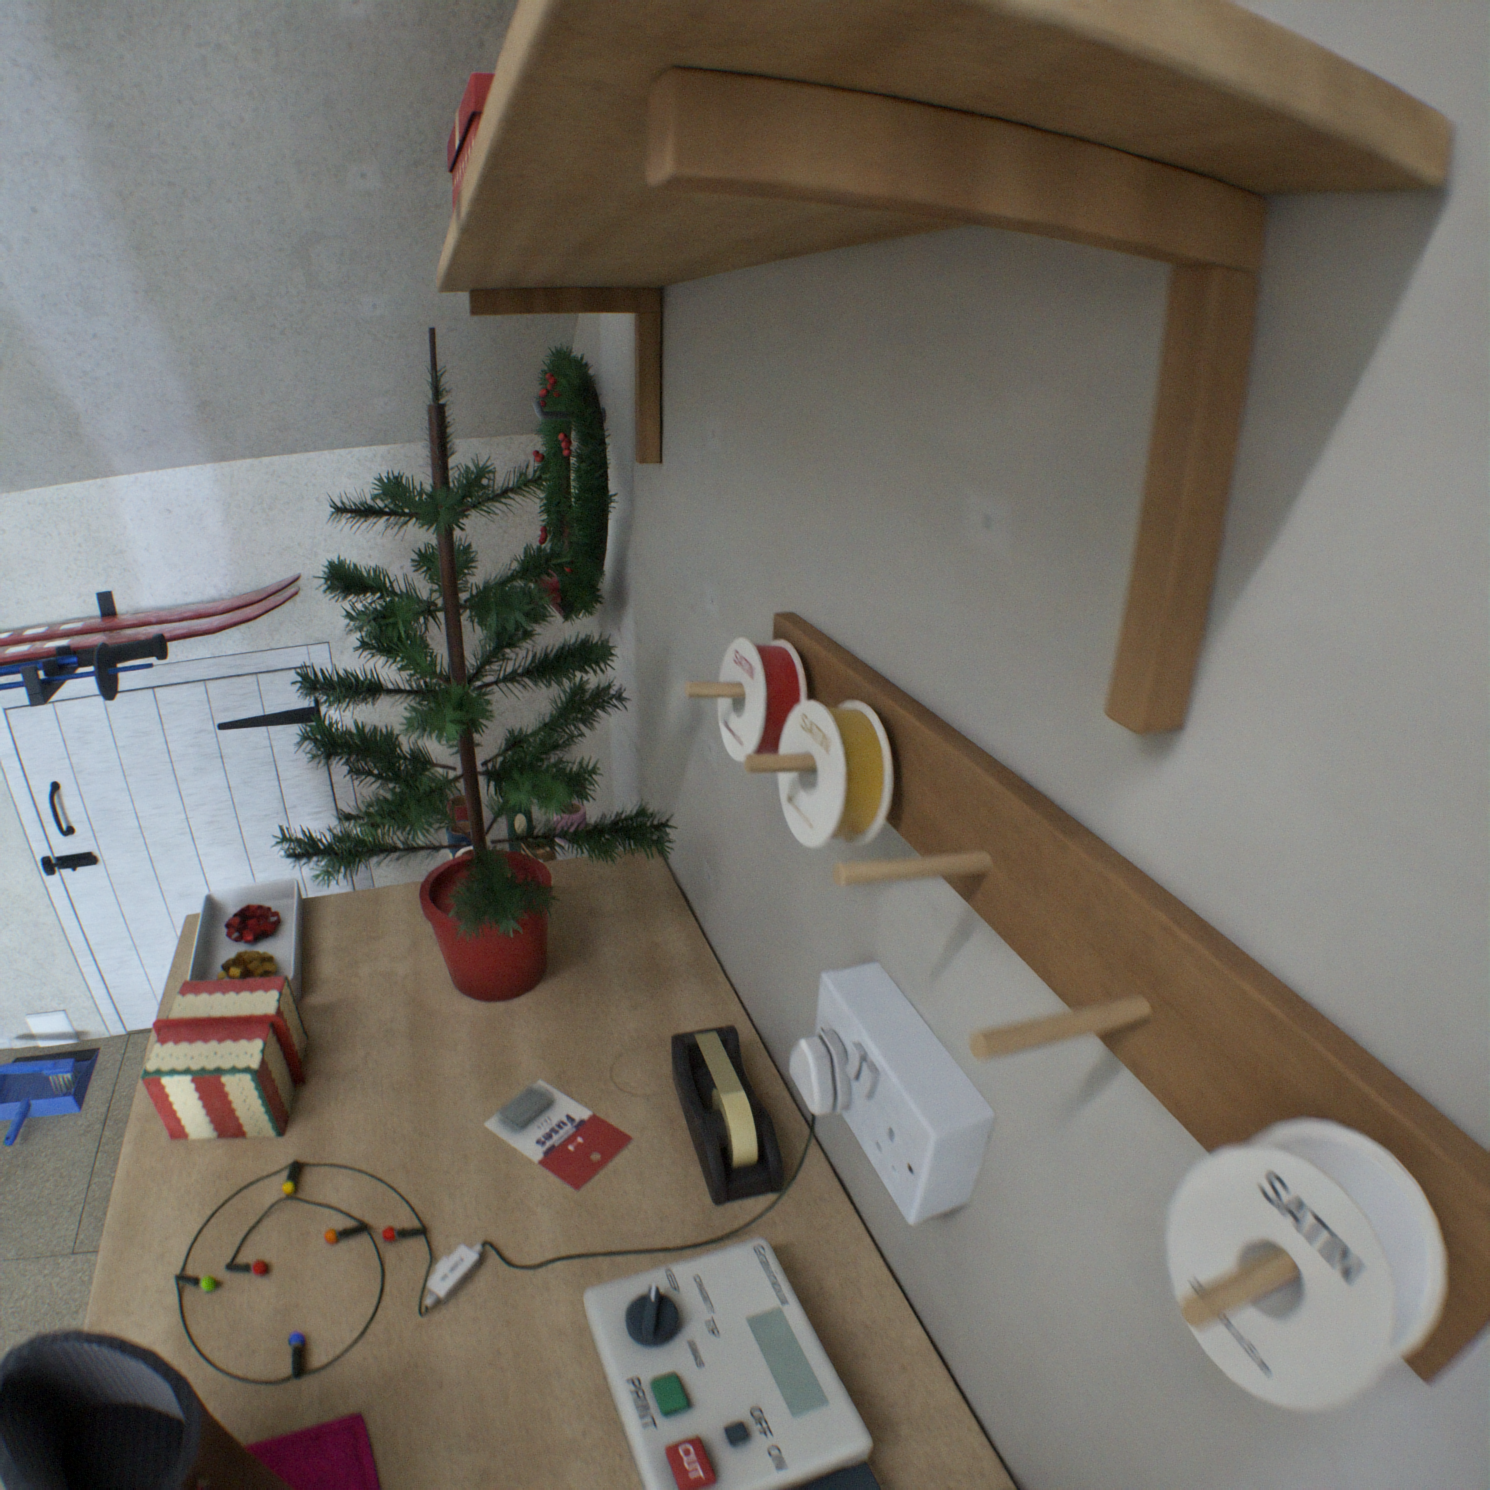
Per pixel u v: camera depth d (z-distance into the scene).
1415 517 0.198
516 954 0.820
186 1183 0.610
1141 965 0.305
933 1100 0.453
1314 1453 0.240
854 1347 0.530
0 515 1.216
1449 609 0.193
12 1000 1.566
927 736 0.435
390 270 1.037
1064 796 0.366
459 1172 0.655
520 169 0.254
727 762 0.813
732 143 0.166
